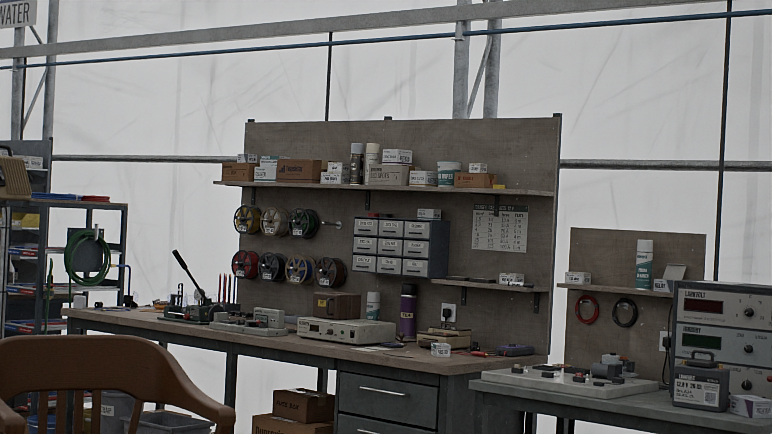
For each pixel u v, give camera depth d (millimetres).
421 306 5774
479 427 4730
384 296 5925
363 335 5309
